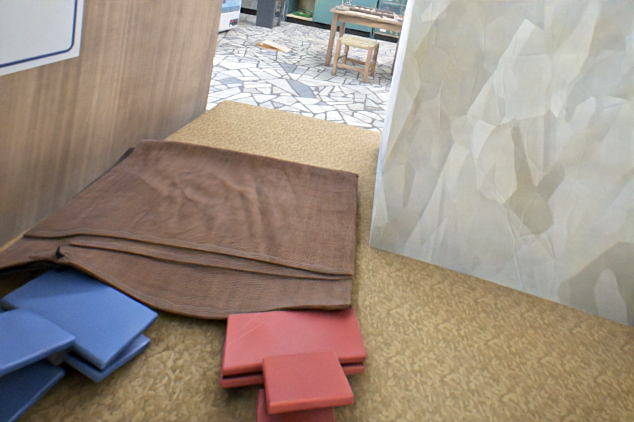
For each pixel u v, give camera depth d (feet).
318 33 16.254
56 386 0.545
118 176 0.947
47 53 0.817
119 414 0.524
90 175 1.018
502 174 0.833
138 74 1.107
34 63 0.795
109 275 0.652
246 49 11.173
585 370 0.705
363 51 14.070
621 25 0.783
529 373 0.674
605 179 0.818
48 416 0.514
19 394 0.516
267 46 11.830
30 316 0.560
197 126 1.289
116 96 1.041
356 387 0.595
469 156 0.829
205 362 0.593
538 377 0.672
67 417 0.515
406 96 0.835
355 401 0.578
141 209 0.825
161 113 1.262
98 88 0.973
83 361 0.545
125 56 1.040
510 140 0.822
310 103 7.630
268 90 7.965
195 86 1.443
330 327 0.622
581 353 0.735
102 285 0.635
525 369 0.679
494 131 0.825
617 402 0.665
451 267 0.855
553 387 0.662
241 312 0.643
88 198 0.863
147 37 1.110
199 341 0.619
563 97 0.807
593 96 0.807
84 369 0.539
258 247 0.768
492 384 0.642
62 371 0.541
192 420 0.528
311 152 1.238
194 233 0.779
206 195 0.895
